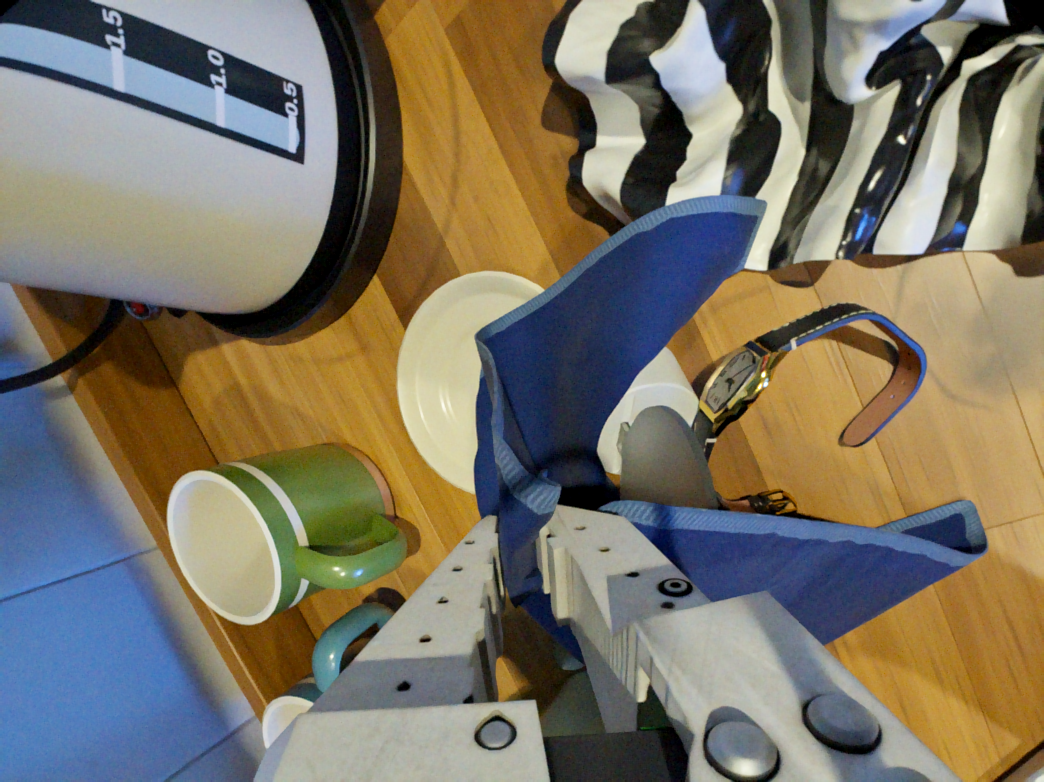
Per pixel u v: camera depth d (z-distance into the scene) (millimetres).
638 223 187
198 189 196
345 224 255
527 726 56
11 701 263
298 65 207
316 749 56
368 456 321
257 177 209
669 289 186
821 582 162
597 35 172
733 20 158
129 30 159
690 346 227
